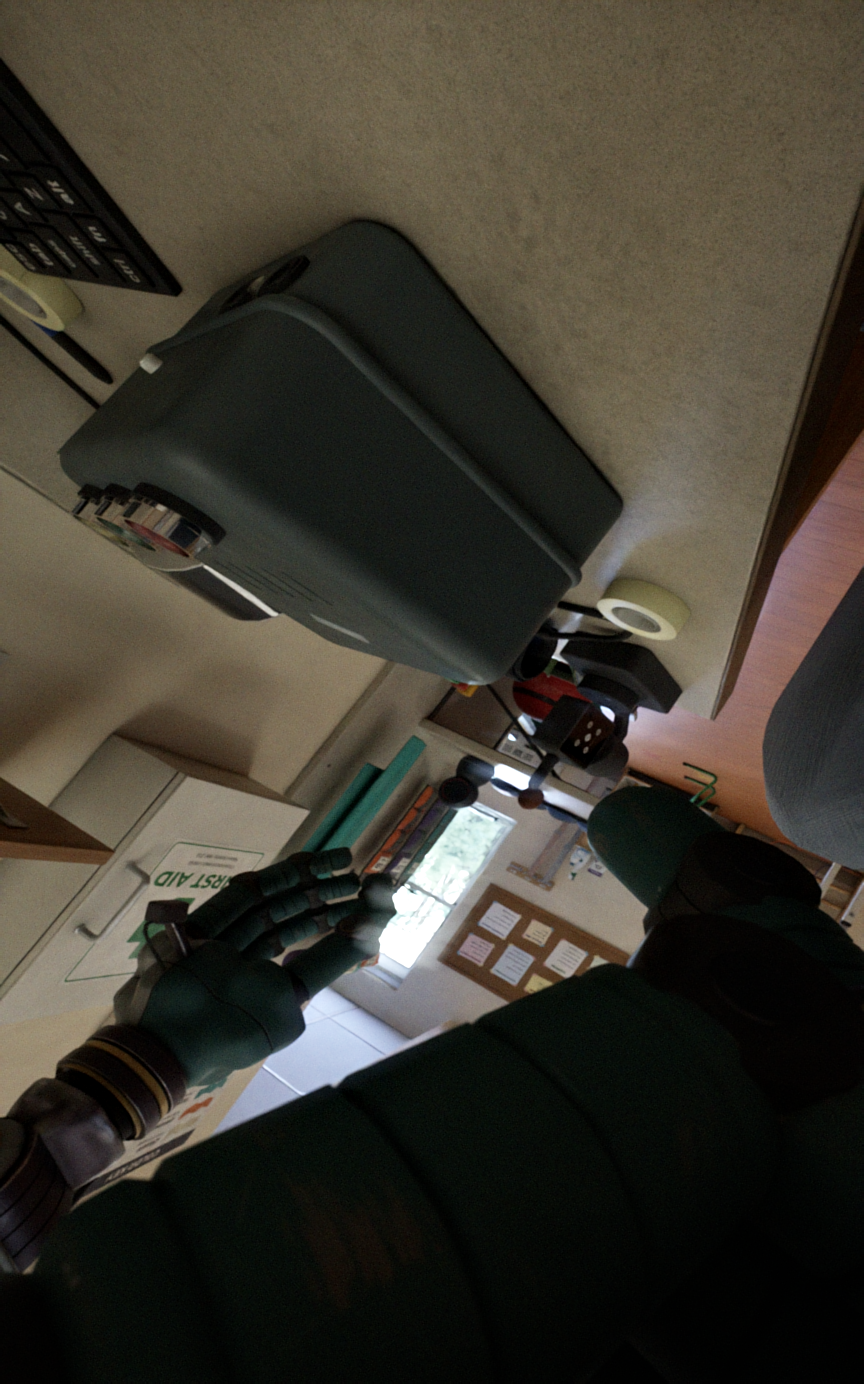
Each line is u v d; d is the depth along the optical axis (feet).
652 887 0.599
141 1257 0.166
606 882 18.661
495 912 18.911
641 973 0.290
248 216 0.992
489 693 6.321
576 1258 0.194
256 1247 0.170
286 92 0.774
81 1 0.803
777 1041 0.270
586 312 0.860
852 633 1.170
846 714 1.021
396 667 4.659
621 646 1.929
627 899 18.402
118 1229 0.172
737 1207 0.236
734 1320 0.297
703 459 1.023
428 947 18.963
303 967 1.960
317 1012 16.889
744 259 0.699
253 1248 0.170
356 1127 0.204
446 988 18.491
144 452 0.824
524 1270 0.185
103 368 1.820
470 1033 0.249
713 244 0.699
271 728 3.979
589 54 0.598
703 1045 0.256
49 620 2.510
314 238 0.968
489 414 1.012
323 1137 0.199
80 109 0.960
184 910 1.827
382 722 4.914
